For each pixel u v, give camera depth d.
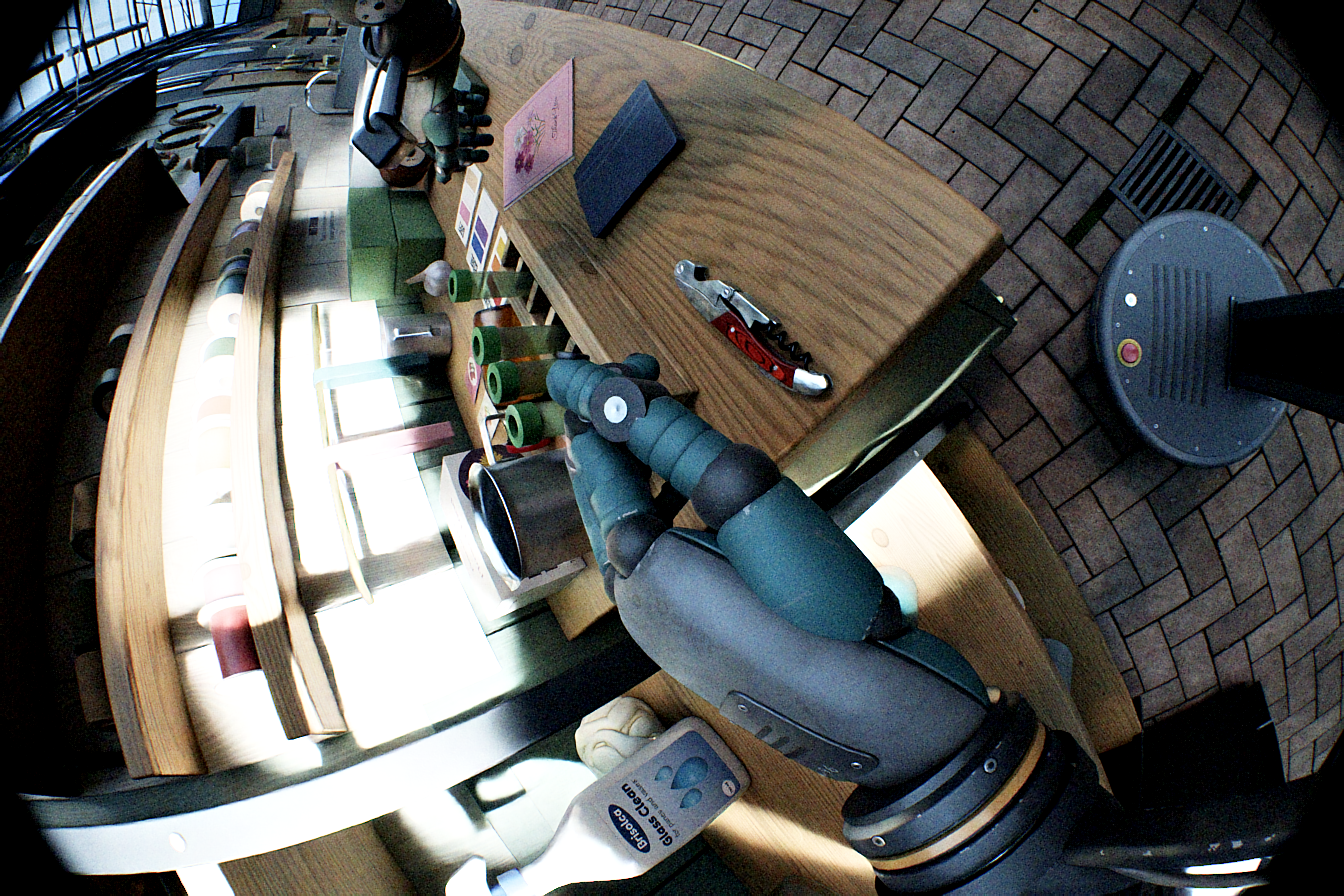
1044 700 0.392
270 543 0.308
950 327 0.229
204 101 0.840
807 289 0.190
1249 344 0.226
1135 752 0.412
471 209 0.474
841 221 0.168
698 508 0.098
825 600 0.080
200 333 0.448
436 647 0.427
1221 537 0.401
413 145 0.162
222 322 0.428
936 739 0.066
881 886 0.066
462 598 0.480
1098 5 0.270
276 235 0.534
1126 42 0.276
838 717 0.073
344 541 0.370
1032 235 0.649
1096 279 0.568
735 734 0.305
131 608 0.178
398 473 0.533
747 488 0.092
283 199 0.583
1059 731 0.069
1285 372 0.143
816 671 0.076
